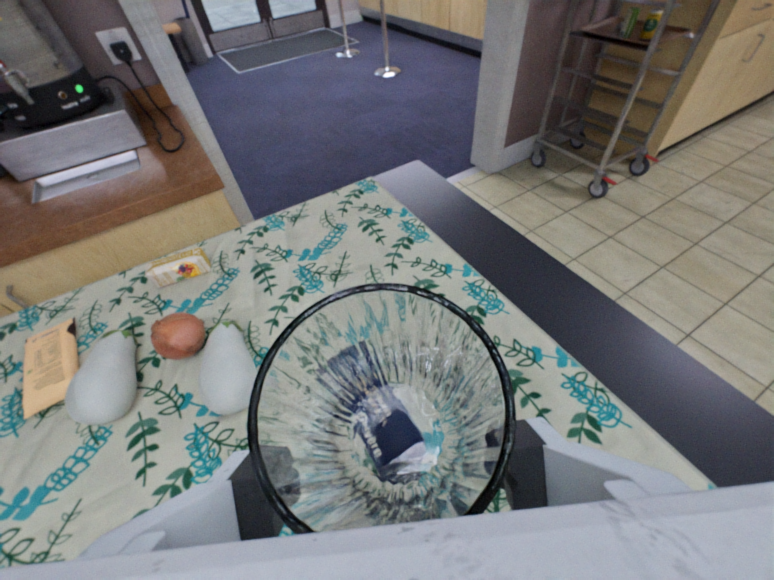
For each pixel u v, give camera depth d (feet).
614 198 7.051
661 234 6.273
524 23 5.894
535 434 0.285
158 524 0.223
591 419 1.462
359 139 9.558
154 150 3.280
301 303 2.000
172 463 1.468
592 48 7.246
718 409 1.454
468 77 12.008
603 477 0.227
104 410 1.480
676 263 5.797
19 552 1.297
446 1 13.123
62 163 3.120
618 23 6.316
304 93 12.136
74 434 1.583
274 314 1.961
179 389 1.694
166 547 0.209
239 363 1.513
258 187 8.307
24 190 2.955
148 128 3.632
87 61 3.482
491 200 7.305
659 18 5.344
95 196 2.805
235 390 1.447
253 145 9.784
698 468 1.319
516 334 1.760
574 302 1.868
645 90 7.081
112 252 2.922
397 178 2.799
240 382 1.465
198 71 14.702
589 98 7.595
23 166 2.995
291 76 13.418
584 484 0.240
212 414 1.598
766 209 6.508
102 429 1.589
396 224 2.410
